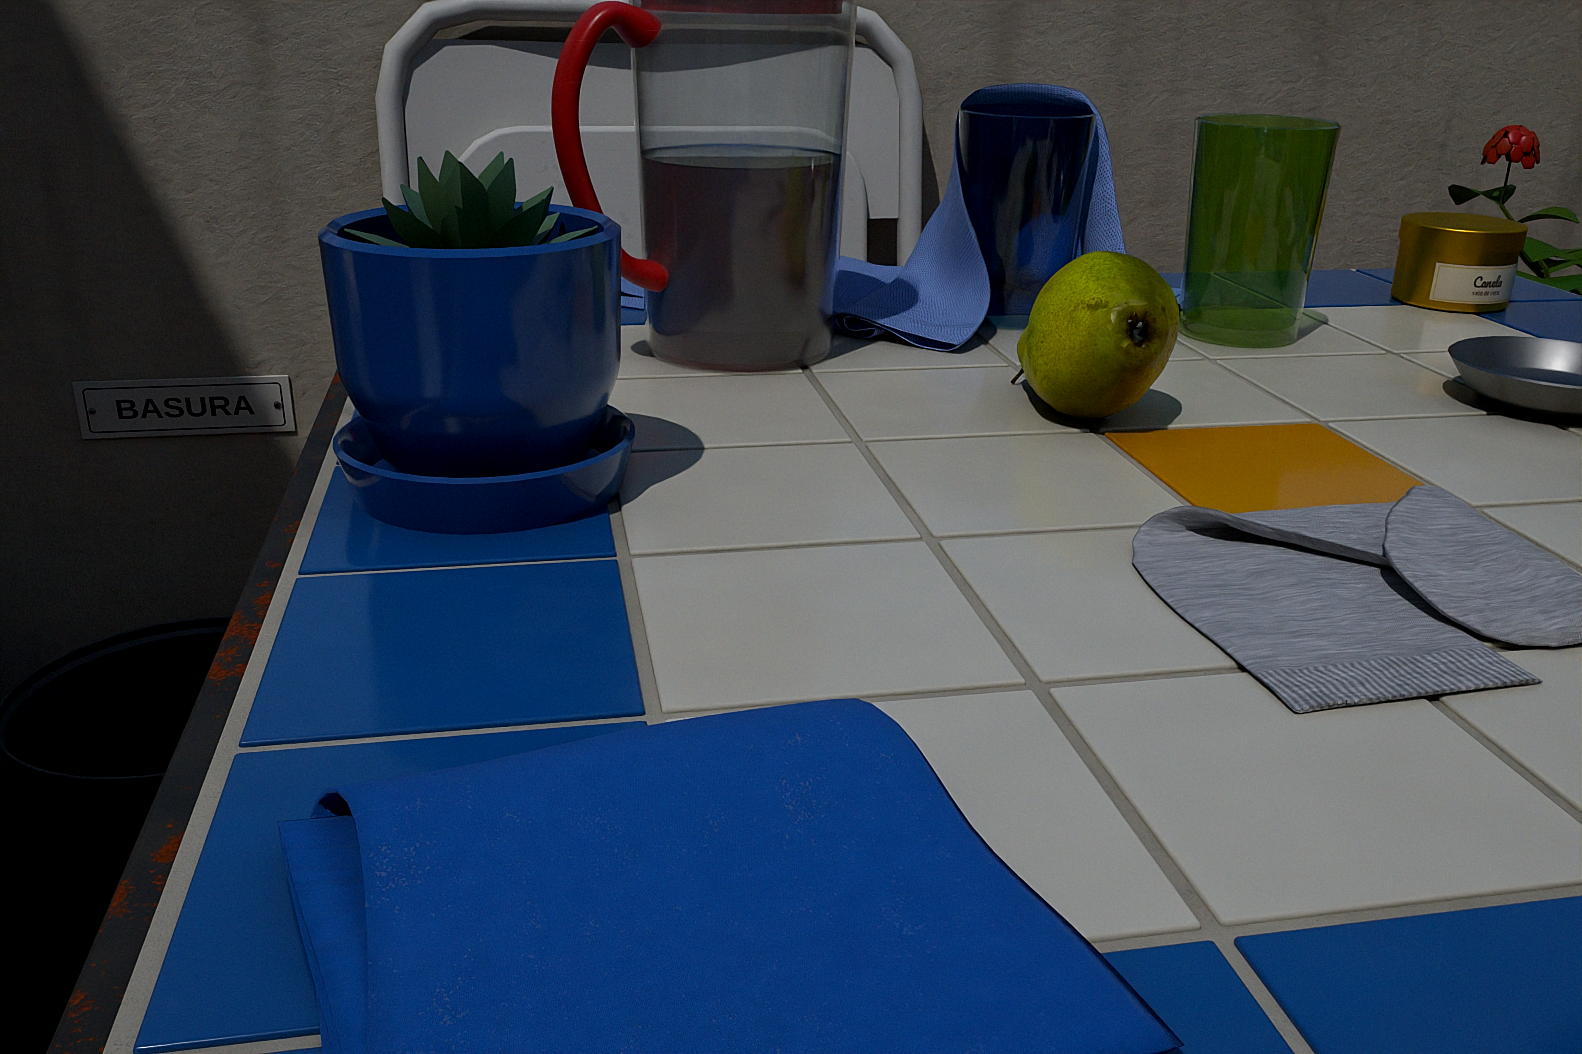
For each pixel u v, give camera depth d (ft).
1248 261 4.218
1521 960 0.872
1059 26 3.833
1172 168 4.056
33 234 3.522
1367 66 4.055
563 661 1.219
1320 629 1.295
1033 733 1.120
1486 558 1.387
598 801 0.920
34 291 3.574
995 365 2.182
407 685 1.172
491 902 0.852
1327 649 1.256
